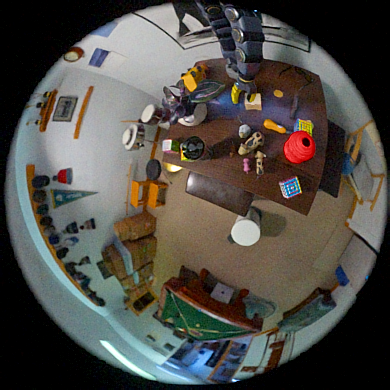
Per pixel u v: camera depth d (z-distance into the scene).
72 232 0.919
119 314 1.816
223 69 0.382
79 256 1.004
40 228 0.408
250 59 0.101
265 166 0.396
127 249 1.615
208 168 0.522
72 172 0.824
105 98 0.779
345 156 0.272
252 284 1.276
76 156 0.811
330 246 0.657
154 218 2.069
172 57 0.490
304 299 0.742
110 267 1.333
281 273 1.049
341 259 0.447
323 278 0.627
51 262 0.481
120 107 1.026
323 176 0.348
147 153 1.791
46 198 0.524
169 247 2.033
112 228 1.626
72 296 0.589
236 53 0.101
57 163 0.597
